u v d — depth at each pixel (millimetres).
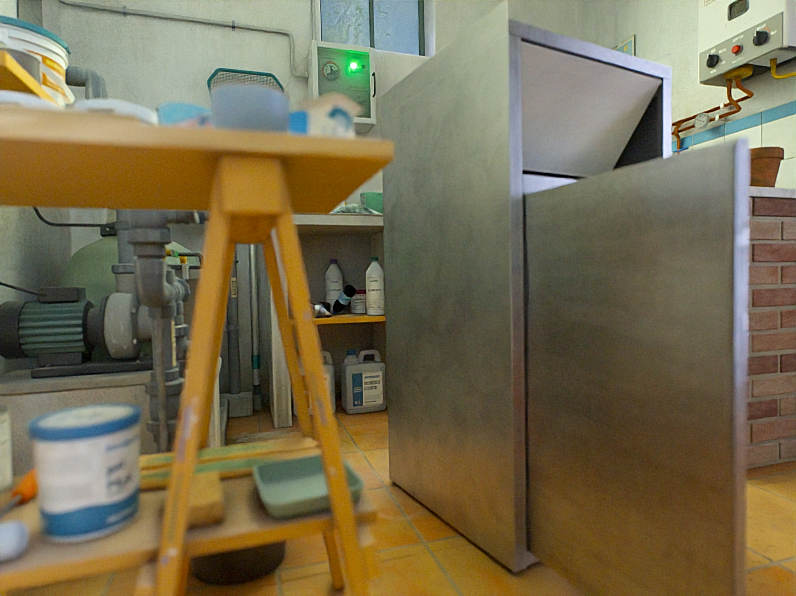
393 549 1101
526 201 962
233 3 2318
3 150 487
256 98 576
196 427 521
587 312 826
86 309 1459
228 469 753
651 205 705
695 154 642
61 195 729
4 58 893
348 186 706
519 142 959
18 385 1333
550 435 923
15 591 977
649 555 730
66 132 458
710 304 631
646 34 2405
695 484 659
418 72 1229
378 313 2231
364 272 2554
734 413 602
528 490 990
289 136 520
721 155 611
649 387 720
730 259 605
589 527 840
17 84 977
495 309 1003
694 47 2156
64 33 2114
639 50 2451
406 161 1300
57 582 1003
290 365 909
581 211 830
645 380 725
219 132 498
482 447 1059
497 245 989
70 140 460
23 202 781
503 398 992
